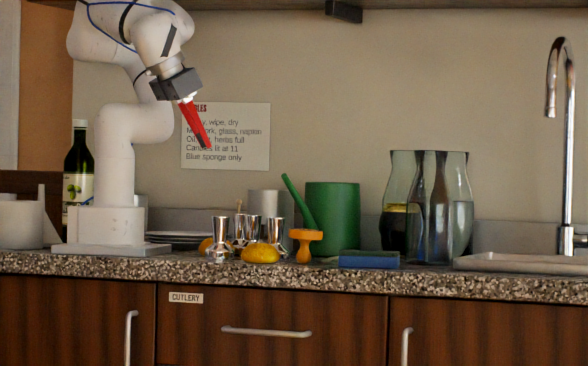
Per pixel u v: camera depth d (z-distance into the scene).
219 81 3.589
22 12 3.793
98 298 3.149
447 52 3.411
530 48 3.351
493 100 3.379
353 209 3.314
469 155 3.398
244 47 3.568
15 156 3.789
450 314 2.909
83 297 3.160
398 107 3.449
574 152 3.322
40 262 3.169
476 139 3.392
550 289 2.826
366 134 3.474
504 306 2.875
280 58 3.540
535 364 2.857
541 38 3.343
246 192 3.570
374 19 3.465
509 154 3.368
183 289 3.087
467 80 3.397
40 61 3.778
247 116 3.565
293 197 3.217
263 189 3.512
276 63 3.543
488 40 3.381
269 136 3.548
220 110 3.587
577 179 3.321
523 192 3.359
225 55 3.584
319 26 3.508
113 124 3.213
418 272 2.923
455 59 3.406
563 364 2.840
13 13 3.782
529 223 3.345
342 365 2.979
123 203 3.225
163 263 3.079
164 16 3.131
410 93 3.440
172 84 3.110
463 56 3.400
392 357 2.947
